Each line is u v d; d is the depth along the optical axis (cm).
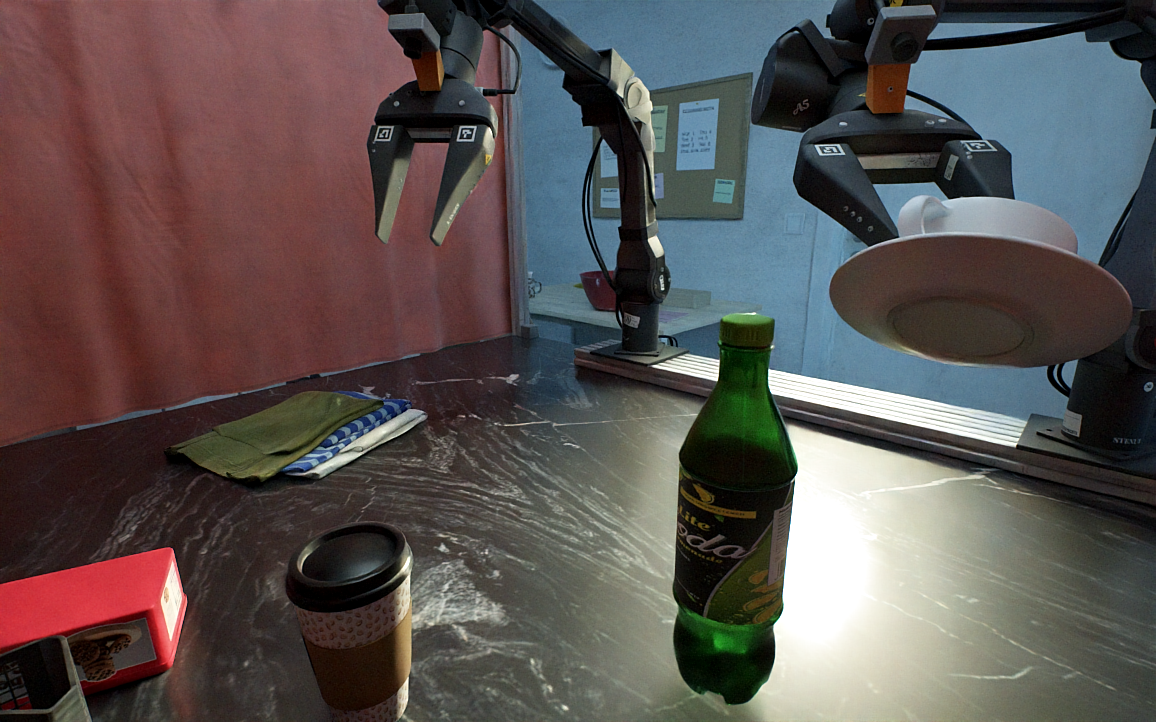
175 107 79.6
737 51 244.9
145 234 80.3
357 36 94.9
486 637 39.4
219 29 82.3
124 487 61.1
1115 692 34.4
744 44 242.1
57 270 73.8
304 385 95.6
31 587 37.4
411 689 35.2
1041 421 66.9
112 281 79.0
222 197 85.7
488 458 67.2
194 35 80.0
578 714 33.3
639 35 277.2
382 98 101.2
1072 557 47.5
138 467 65.8
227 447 68.5
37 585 37.6
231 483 61.8
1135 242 55.4
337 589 27.9
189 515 55.4
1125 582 44.3
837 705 33.7
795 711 33.4
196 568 47.2
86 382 78.0
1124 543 49.3
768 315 259.1
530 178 351.6
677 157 274.3
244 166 87.6
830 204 40.5
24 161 69.8
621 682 35.5
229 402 87.6
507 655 37.8
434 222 54.7
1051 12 48.7
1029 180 193.9
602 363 101.8
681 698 34.3
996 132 197.5
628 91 80.2
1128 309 28.9
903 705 33.7
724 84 250.6
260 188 89.6
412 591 44.1
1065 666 36.4
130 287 79.8
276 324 95.0
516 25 69.3
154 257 81.6
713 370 90.9
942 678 35.6
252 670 36.8
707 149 262.4
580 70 71.7
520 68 60.1
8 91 67.8
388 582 29.2
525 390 91.8
